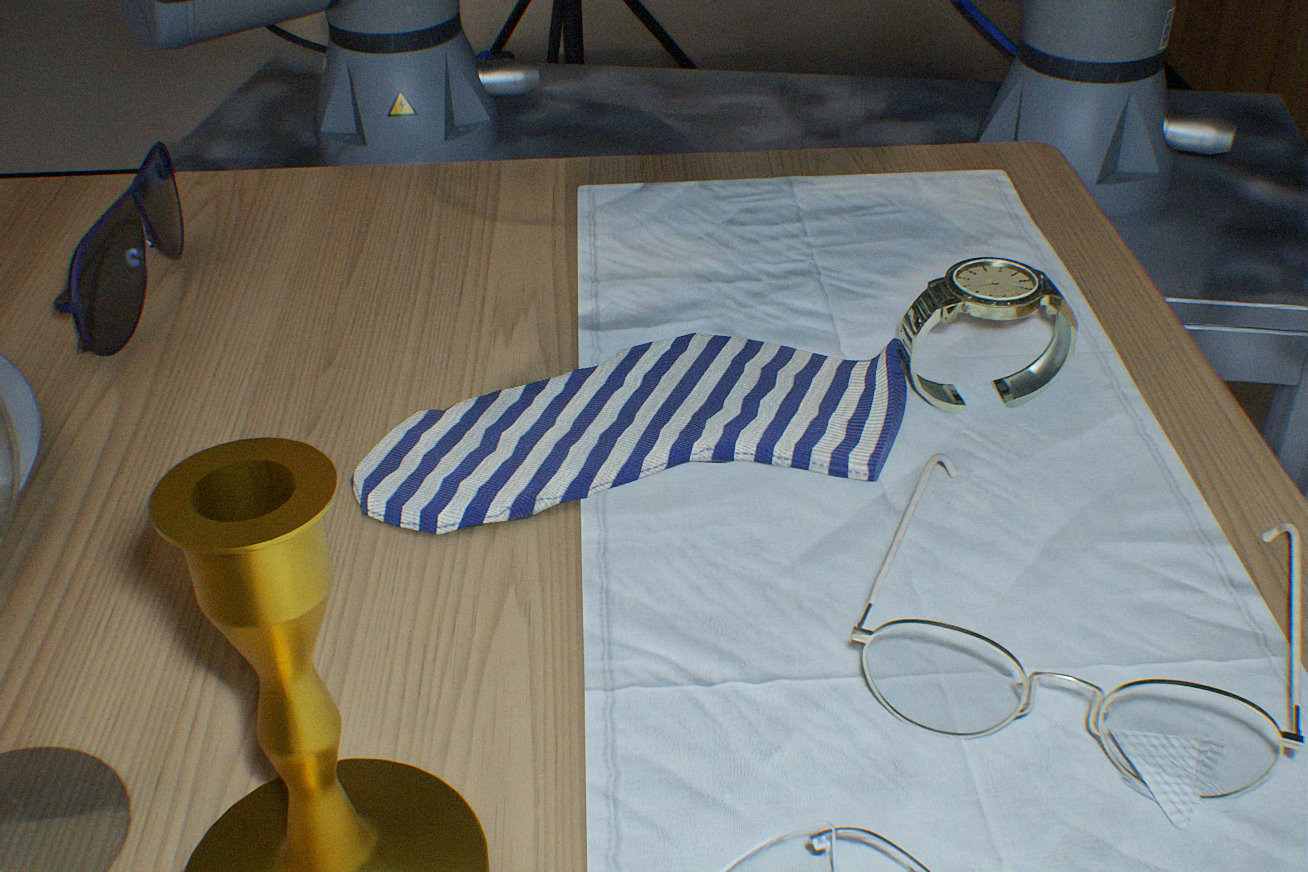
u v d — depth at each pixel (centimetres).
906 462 55.9
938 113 103.0
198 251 72.1
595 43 316.9
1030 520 52.8
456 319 66.0
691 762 43.4
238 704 45.9
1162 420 58.2
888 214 74.0
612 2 340.2
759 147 98.5
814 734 44.3
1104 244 71.0
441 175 79.2
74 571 51.5
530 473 54.5
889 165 79.2
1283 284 81.3
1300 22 220.2
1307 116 219.3
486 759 43.8
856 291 67.3
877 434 55.7
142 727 45.1
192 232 73.9
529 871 40.3
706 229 73.0
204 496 32.6
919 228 72.6
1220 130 87.4
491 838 41.3
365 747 44.2
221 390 61.3
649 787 42.6
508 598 49.9
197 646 48.1
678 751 43.8
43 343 64.9
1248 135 98.7
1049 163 79.1
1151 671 46.2
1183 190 91.7
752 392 58.8
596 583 50.3
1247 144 97.5
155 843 41.3
